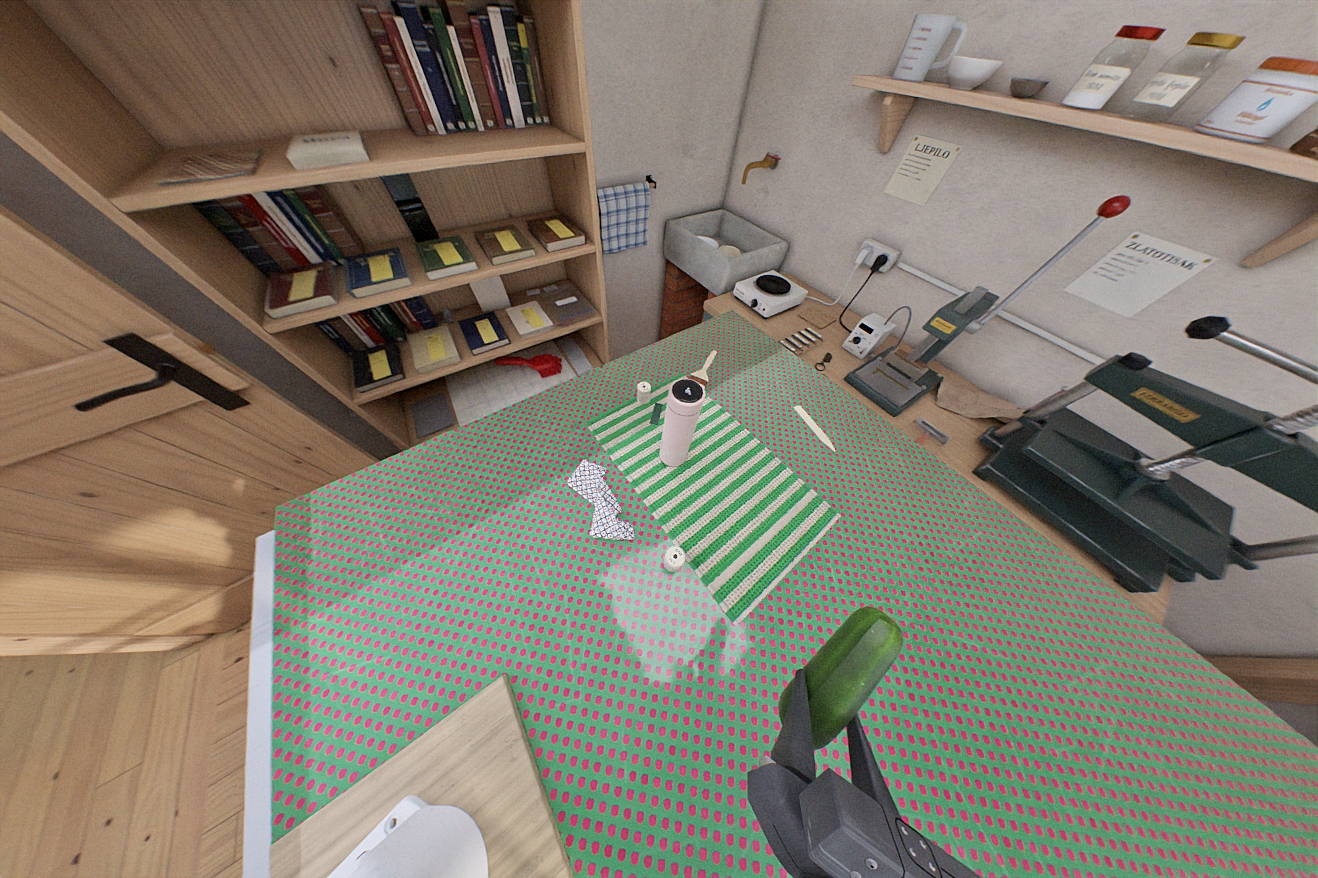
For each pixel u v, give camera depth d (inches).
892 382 36.75
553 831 13.25
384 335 40.59
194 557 32.90
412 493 23.10
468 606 18.86
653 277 65.77
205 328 34.25
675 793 14.51
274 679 16.35
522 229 40.81
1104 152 25.09
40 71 17.51
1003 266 33.15
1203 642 31.25
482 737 14.93
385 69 27.42
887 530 22.77
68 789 33.60
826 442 27.22
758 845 13.60
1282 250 19.50
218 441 26.95
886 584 20.50
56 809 32.63
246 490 31.32
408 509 22.35
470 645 17.69
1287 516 24.36
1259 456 19.04
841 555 21.56
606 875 12.96
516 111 32.11
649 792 14.50
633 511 22.94
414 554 20.53
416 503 22.65
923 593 20.23
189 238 23.35
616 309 66.50
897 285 42.51
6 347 17.24
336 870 12.08
